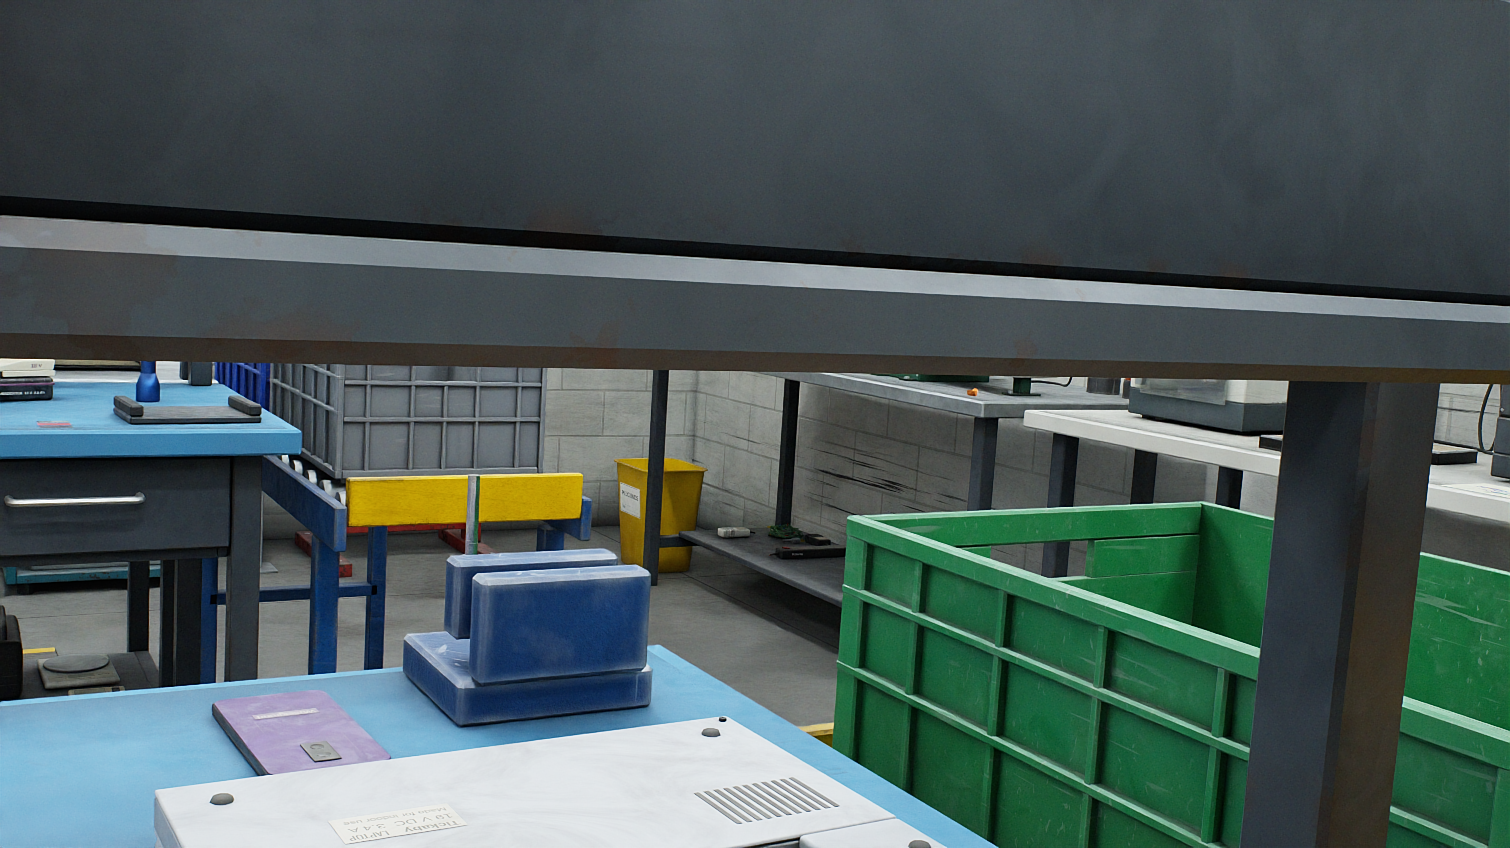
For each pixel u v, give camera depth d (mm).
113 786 815
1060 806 912
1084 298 225
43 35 226
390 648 4314
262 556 5413
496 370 2614
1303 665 547
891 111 304
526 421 2648
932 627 1014
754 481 6089
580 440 6301
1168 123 342
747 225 291
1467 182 398
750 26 285
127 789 812
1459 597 1067
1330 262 375
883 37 300
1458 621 1068
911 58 304
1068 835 906
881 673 1082
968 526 1154
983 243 320
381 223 256
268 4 241
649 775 793
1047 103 323
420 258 174
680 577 5494
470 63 259
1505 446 2581
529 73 265
